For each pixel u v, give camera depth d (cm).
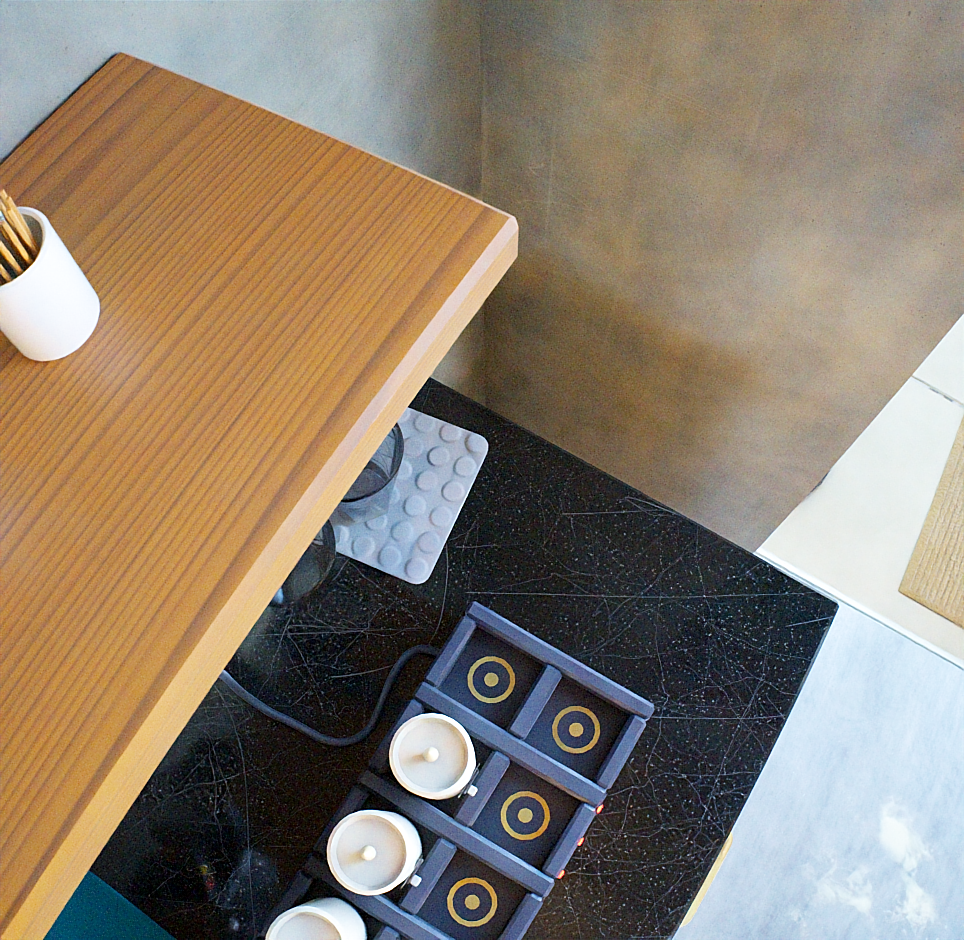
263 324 32.8
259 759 69.9
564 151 82.1
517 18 70.3
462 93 77.8
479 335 121.6
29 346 31.1
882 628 163.7
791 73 60.1
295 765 69.8
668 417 114.2
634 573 76.3
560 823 66.6
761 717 71.1
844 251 72.2
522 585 75.9
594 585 75.9
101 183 36.0
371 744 70.5
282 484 30.2
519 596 75.5
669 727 70.9
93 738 26.7
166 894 65.3
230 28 46.4
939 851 146.0
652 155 76.0
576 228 91.5
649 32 64.2
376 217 34.8
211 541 29.4
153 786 68.9
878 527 172.3
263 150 36.5
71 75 38.1
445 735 60.6
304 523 30.4
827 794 151.3
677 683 72.4
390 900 63.3
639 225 85.3
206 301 33.3
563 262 98.1
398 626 74.5
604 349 109.0
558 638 74.0
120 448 30.8
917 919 141.1
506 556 77.0
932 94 54.4
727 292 86.3
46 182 36.1
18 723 26.8
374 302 33.2
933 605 164.9
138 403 31.5
